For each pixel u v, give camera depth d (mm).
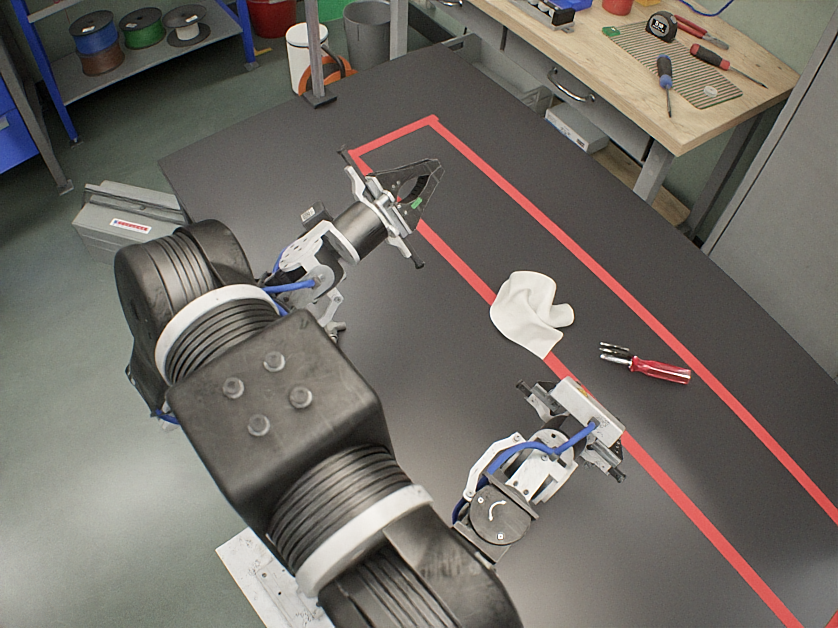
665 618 749
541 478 596
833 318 1105
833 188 977
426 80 1370
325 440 342
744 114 1181
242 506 323
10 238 1969
